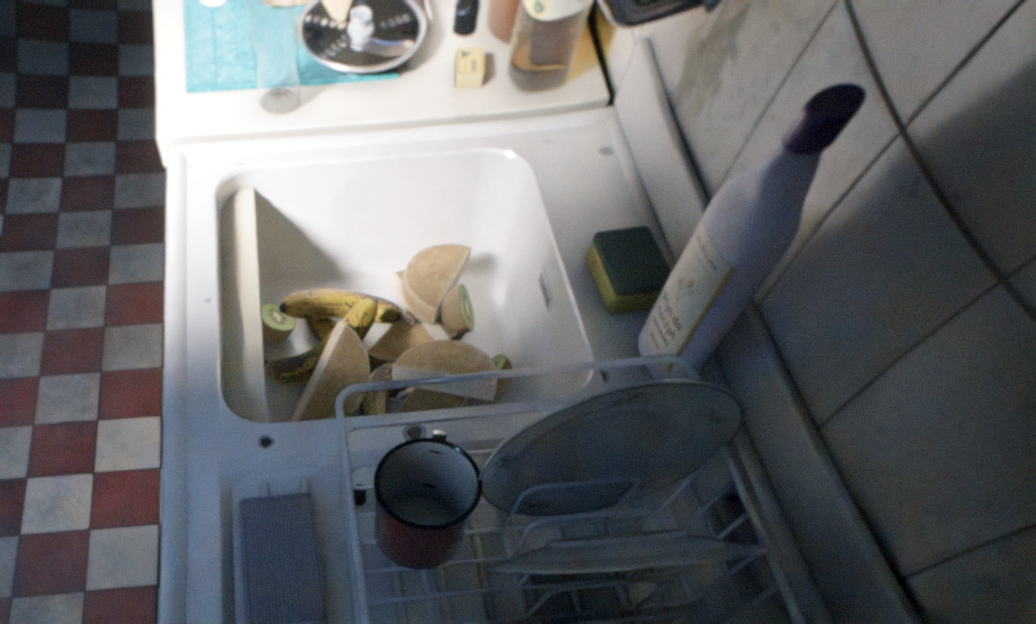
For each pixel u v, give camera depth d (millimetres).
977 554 468
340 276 980
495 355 921
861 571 532
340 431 514
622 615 582
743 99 663
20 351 1849
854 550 536
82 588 1536
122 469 1678
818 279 573
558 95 882
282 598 571
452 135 858
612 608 557
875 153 536
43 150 2217
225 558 605
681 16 763
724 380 678
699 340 618
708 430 485
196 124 868
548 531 619
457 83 890
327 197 885
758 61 650
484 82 897
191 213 803
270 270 966
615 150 842
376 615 585
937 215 493
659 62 795
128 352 1845
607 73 924
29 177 2161
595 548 436
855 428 543
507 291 929
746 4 674
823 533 565
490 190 892
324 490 642
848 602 546
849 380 547
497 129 860
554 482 555
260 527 605
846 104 489
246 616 565
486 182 885
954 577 482
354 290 980
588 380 688
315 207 895
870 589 525
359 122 868
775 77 629
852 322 543
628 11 563
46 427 1736
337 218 911
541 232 809
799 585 584
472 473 527
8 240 2040
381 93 892
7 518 1619
